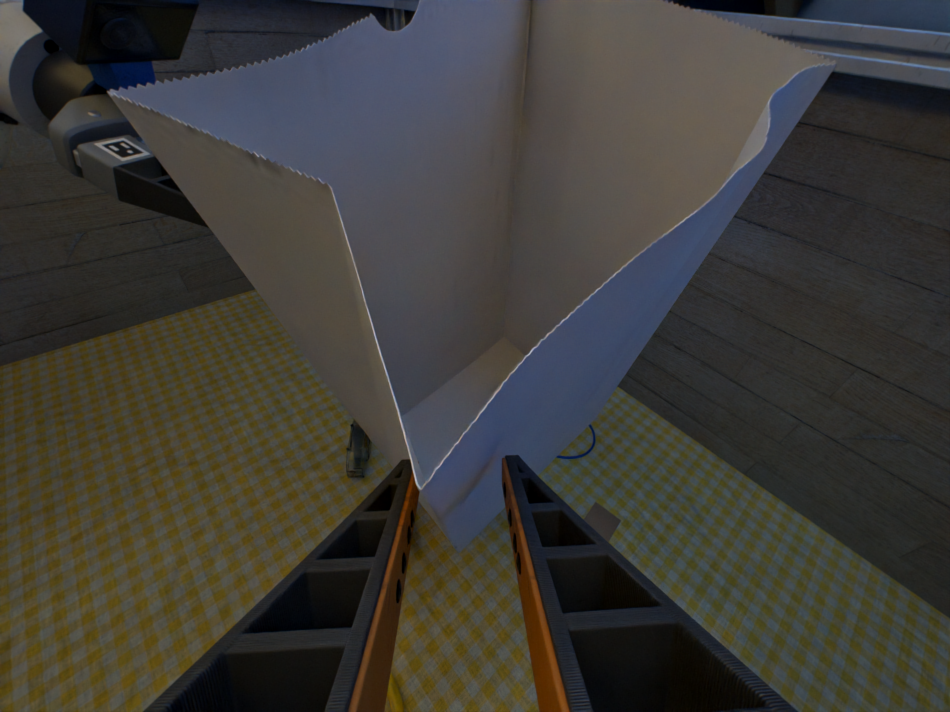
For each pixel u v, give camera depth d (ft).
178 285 2.957
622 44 0.602
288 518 1.951
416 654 1.588
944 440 1.612
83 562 1.726
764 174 1.708
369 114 0.545
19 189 2.162
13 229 2.227
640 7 0.553
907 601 1.897
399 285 0.902
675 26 0.545
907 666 1.693
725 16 1.495
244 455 2.188
